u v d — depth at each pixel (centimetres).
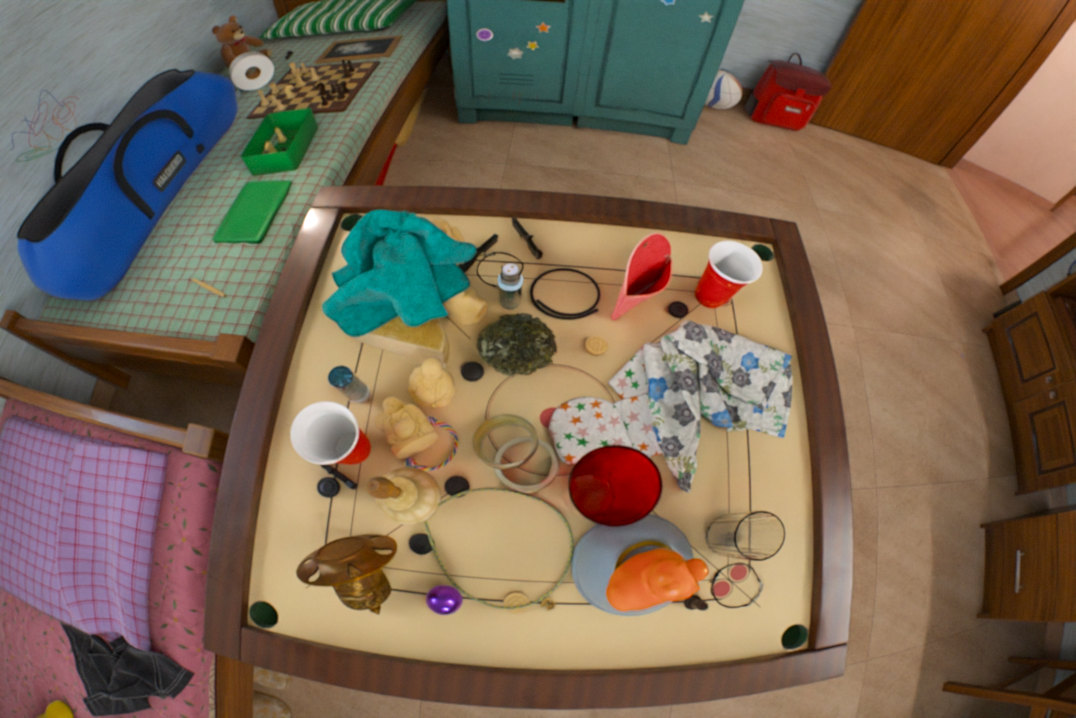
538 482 56.7
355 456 51.6
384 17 126.4
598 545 49.5
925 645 85.1
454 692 42.1
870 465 112.8
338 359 63.1
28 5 42.1
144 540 55.8
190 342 69.5
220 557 47.5
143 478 60.2
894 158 183.4
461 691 42.2
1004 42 99.7
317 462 45.9
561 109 156.4
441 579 50.6
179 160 89.1
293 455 56.5
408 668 43.3
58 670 41.5
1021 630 80.9
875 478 110.9
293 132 104.1
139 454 61.4
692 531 54.2
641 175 158.7
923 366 128.4
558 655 46.5
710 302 67.1
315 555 44.9
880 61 139.7
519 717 81.9
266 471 55.2
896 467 112.4
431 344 58.8
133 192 77.6
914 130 169.5
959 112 147.7
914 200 168.8
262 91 105.1
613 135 169.1
